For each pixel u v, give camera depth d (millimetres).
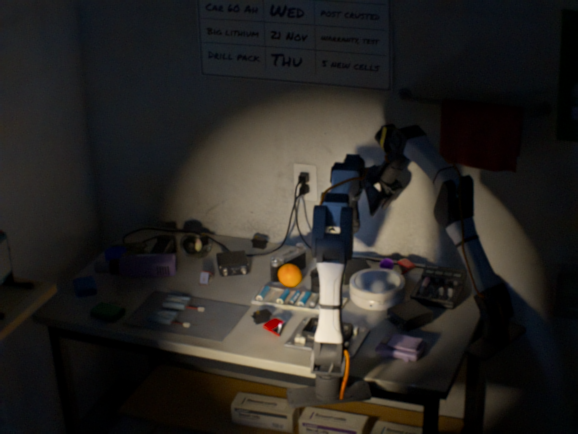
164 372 3597
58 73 3193
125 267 3104
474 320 2859
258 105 3155
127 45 3229
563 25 2717
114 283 3111
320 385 2513
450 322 2855
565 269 2939
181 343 2796
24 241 3139
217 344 2788
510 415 3293
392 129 2917
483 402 3309
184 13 3114
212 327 2863
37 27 3046
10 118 2985
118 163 3426
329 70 3022
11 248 3077
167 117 3286
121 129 3367
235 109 3189
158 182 3400
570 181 2902
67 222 3363
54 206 3277
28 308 2704
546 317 3104
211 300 2999
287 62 3058
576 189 2905
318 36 2989
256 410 3265
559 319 3091
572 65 2754
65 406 3101
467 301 2956
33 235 3183
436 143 3002
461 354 2705
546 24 2741
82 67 3321
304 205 3242
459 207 2739
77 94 3316
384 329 2834
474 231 2745
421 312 2834
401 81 2962
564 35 2728
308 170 3181
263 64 3088
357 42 2955
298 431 3271
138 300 3014
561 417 3229
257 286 3074
